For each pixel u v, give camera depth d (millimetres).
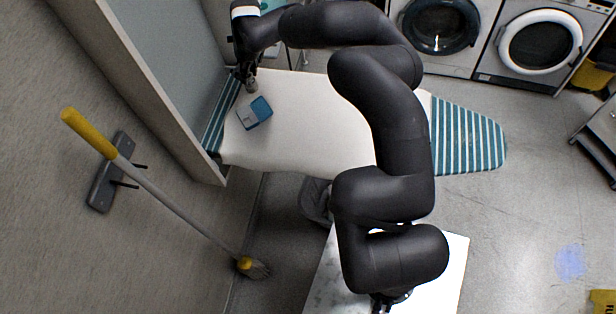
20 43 419
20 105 444
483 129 897
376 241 491
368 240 494
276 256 1691
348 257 470
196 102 1000
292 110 996
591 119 1523
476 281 1510
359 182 456
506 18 1551
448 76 2090
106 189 657
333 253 795
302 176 1879
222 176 1030
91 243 652
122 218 750
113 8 590
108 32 497
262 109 997
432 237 478
